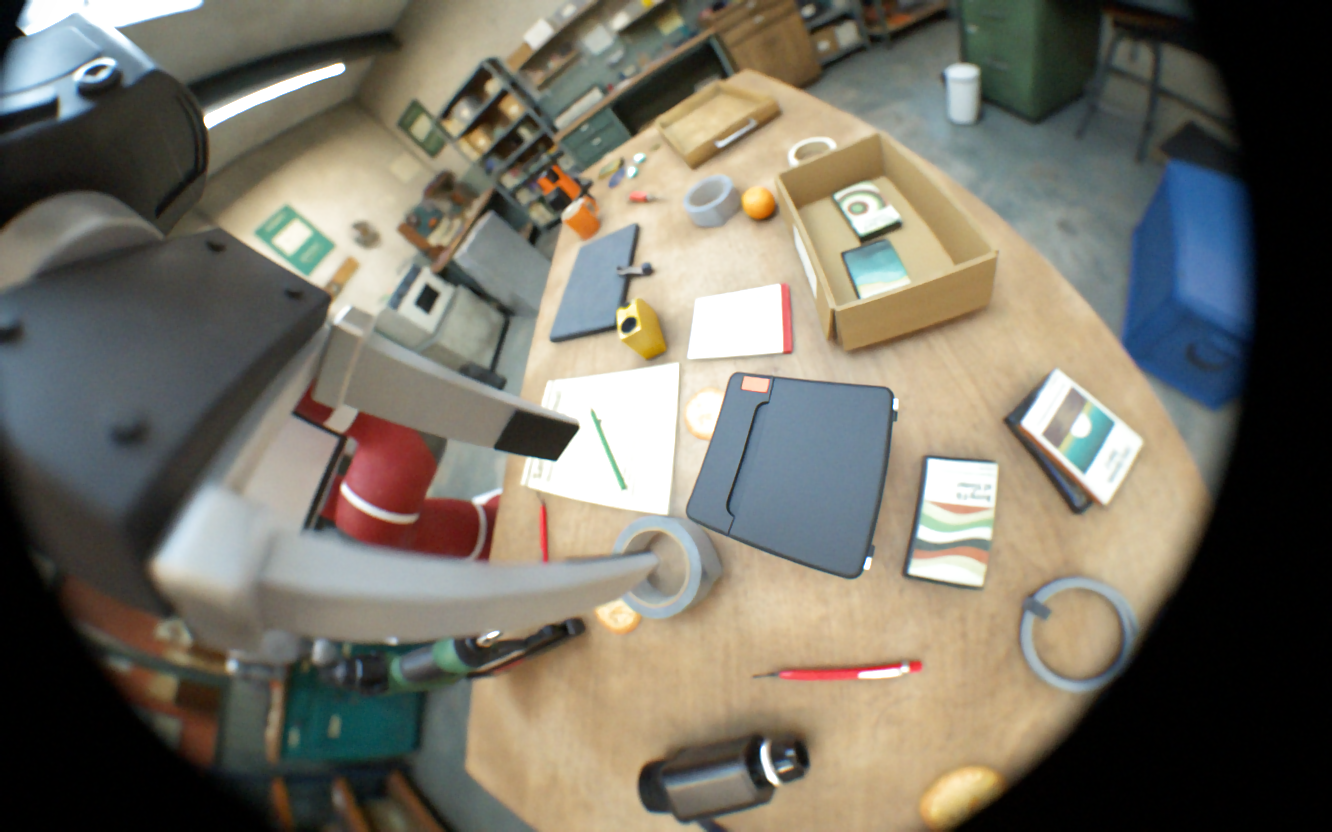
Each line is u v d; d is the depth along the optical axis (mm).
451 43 2295
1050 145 540
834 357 298
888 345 260
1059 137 506
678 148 769
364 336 79
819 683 104
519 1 2071
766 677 130
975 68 742
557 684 200
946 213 229
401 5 1880
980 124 856
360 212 2327
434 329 2104
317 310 69
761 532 164
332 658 467
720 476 210
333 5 1212
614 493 358
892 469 192
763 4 1625
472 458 1875
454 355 2181
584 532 346
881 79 1519
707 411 357
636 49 2393
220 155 1161
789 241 437
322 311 73
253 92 967
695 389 395
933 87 1165
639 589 238
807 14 1721
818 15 1708
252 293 51
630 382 467
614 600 66
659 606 203
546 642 223
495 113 2831
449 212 3314
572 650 230
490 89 2530
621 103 2775
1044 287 149
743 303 420
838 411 183
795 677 115
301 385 60
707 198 633
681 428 371
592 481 390
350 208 2246
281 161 1727
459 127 2738
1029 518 81
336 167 2209
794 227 370
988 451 137
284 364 53
